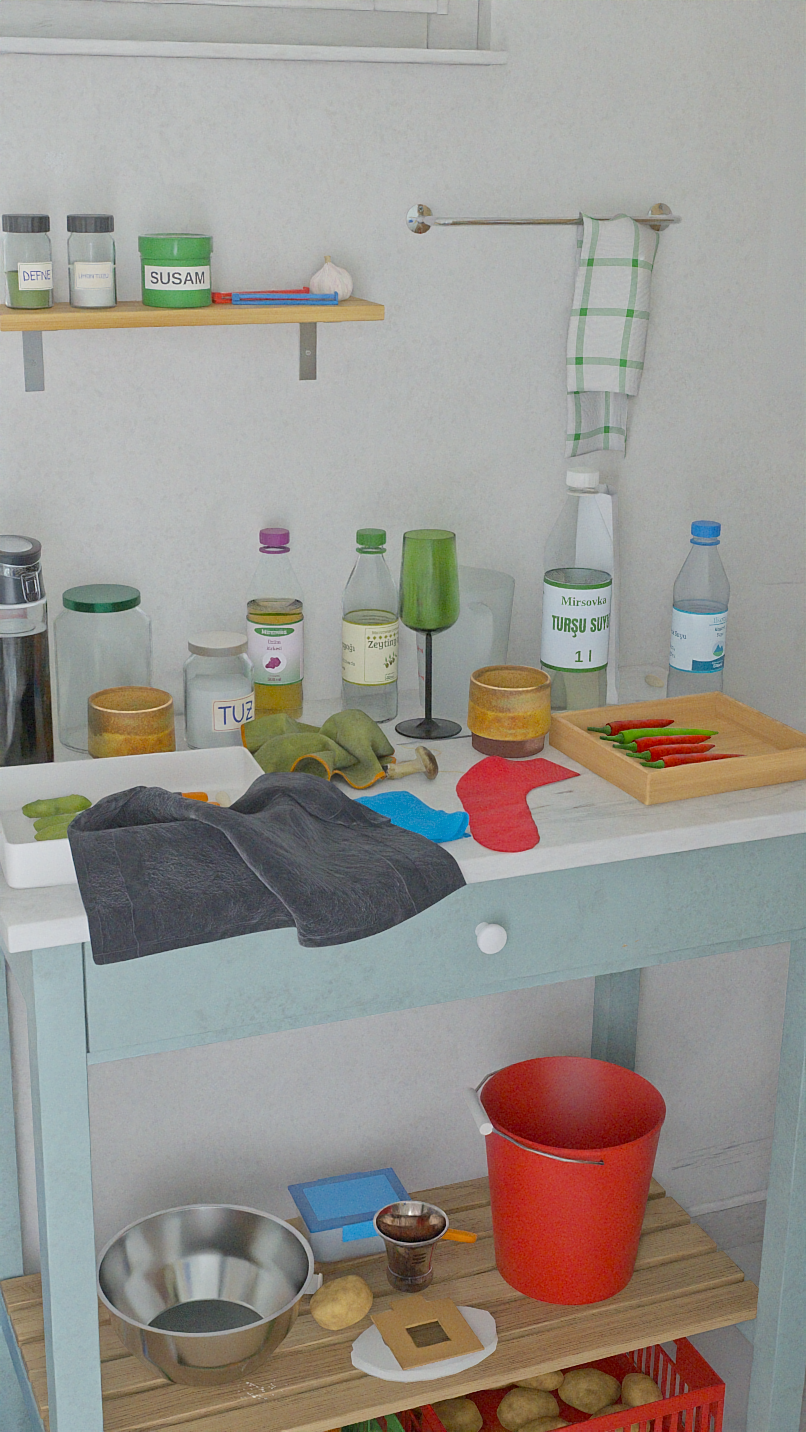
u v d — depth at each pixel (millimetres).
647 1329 2065
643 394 2173
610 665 2115
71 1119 1634
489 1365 2002
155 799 1655
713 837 1781
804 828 1821
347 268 1989
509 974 1766
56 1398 1718
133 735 1829
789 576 2331
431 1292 2123
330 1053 2287
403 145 1971
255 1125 2278
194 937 1583
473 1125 2406
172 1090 2217
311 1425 1910
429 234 2012
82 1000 1602
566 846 1720
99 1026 1615
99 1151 2205
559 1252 2072
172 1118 2229
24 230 1780
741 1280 2169
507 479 2139
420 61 1900
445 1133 2393
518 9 1973
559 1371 2292
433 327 2047
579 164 2054
